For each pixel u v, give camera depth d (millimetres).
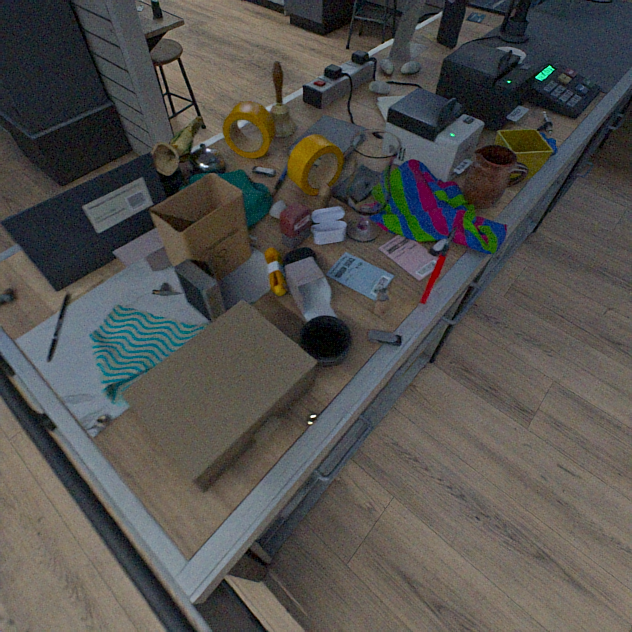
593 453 1345
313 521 1226
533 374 1515
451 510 1243
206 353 548
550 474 1305
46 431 598
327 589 1126
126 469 535
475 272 773
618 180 2206
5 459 1334
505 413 1426
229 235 674
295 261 717
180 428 487
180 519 500
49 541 1195
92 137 2141
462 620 1086
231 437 481
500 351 1574
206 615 601
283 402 529
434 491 1275
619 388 1482
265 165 929
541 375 1513
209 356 545
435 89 1141
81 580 1139
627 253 1883
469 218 789
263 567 1008
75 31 1835
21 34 1696
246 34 3357
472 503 1255
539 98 1068
